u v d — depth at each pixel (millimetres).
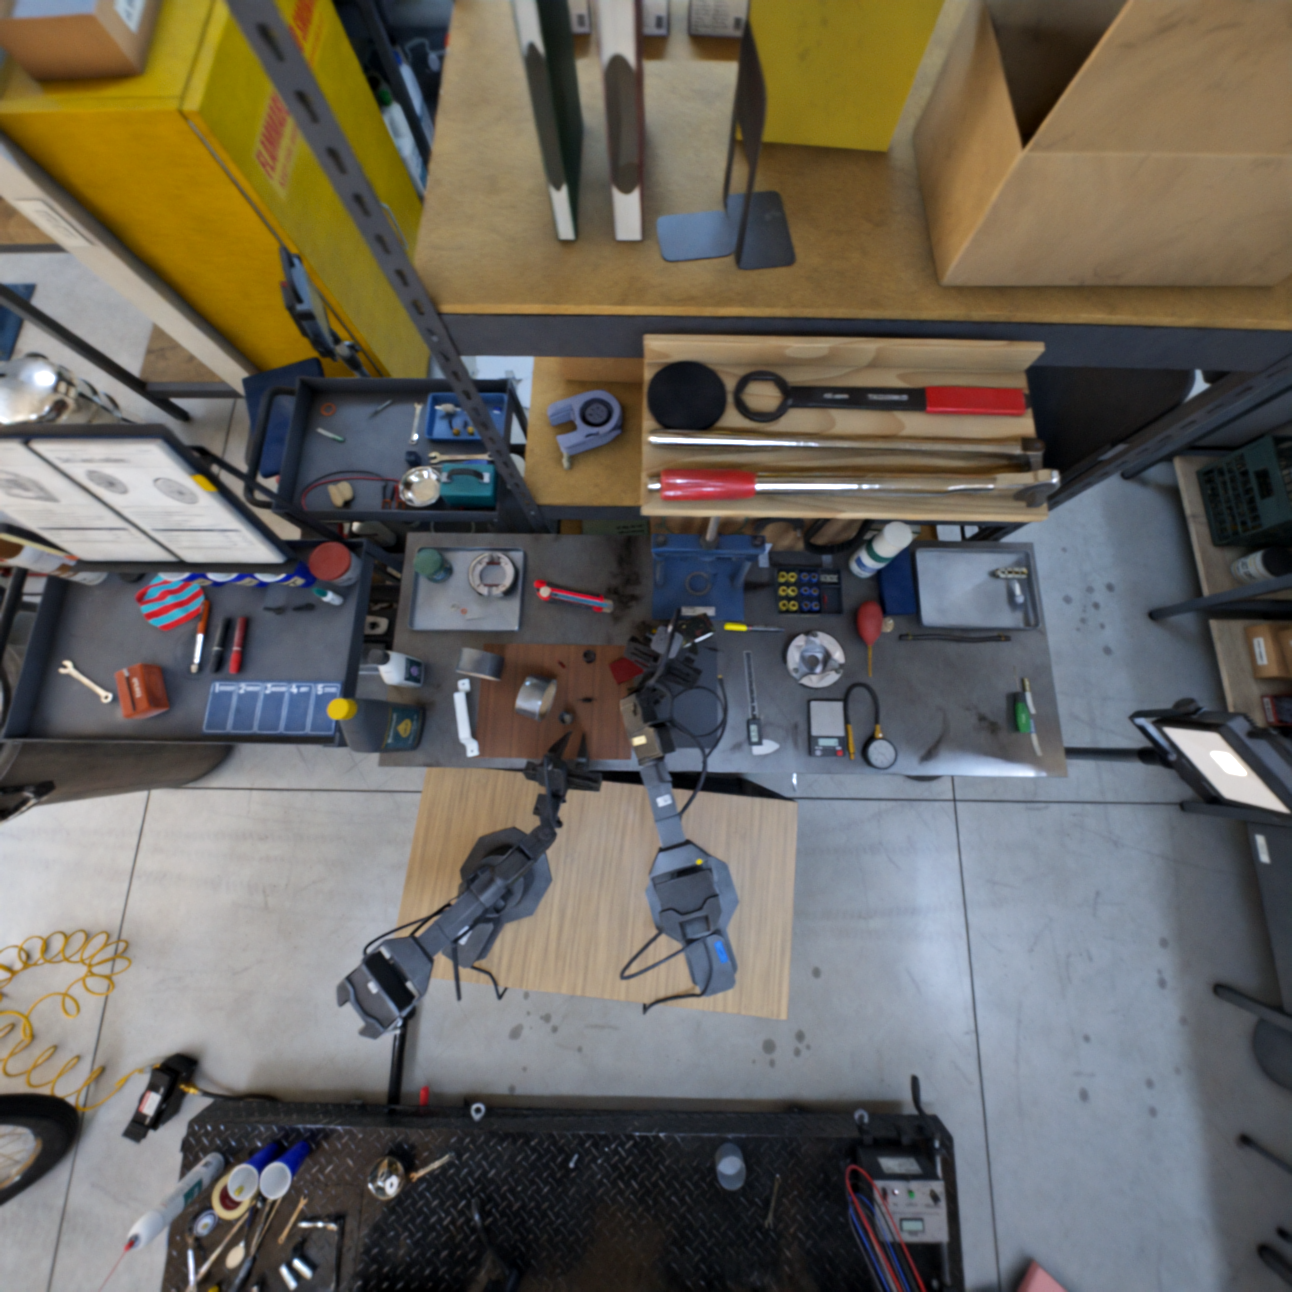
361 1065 1637
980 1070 1633
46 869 1762
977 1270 1520
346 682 1018
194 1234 1350
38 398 1694
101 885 1751
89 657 1064
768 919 1084
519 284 585
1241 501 1833
